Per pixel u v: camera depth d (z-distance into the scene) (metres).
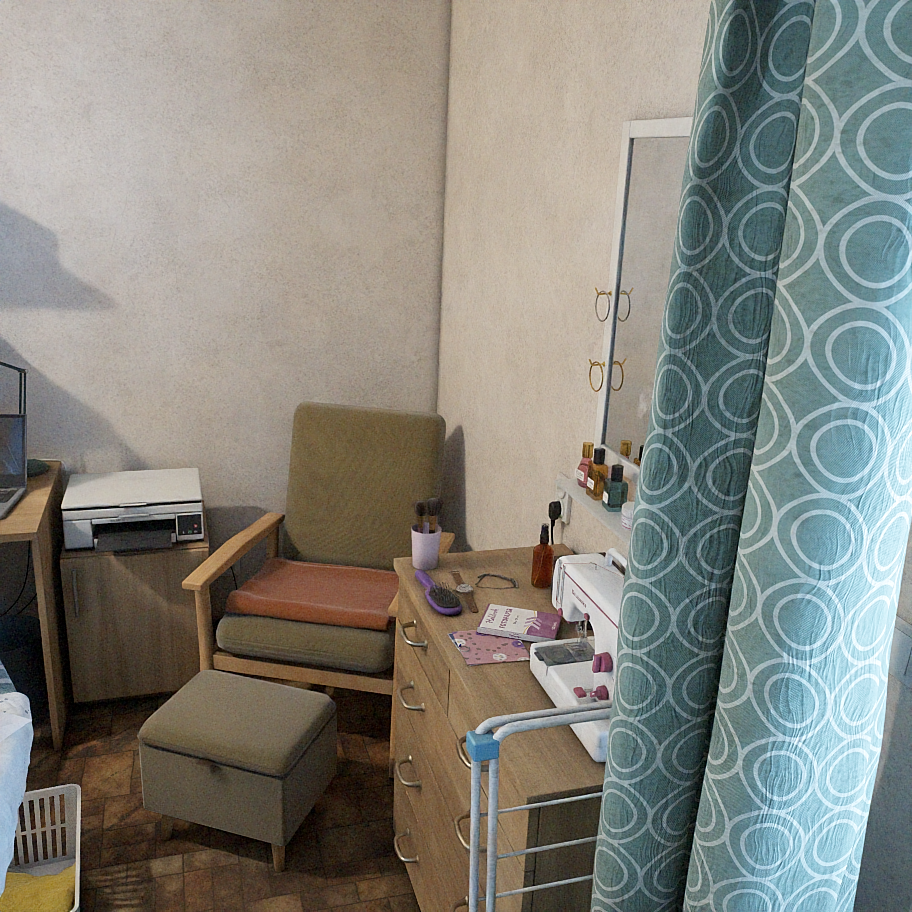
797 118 0.921
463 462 3.209
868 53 0.762
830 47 0.779
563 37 2.233
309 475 3.166
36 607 3.285
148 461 3.243
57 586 2.905
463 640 1.838
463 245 3.082
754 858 0.985
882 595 0.905
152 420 3.204
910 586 1.249
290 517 3.190
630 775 1.124
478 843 1.369
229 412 3.274
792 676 0.915
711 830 1.009
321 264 3.211
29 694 2.898
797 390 0.846
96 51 2.815
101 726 2.920
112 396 3.140
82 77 2.825
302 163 3.090
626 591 1.078
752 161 0.955
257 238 3.121
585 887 1.503
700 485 1.033
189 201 3.023
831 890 1.018
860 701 0.943
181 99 2.924
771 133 0.941
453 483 3.342
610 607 1.463
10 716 1.438
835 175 0.791
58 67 2.799
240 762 2.239
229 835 2.477
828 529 0.859
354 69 3.048
